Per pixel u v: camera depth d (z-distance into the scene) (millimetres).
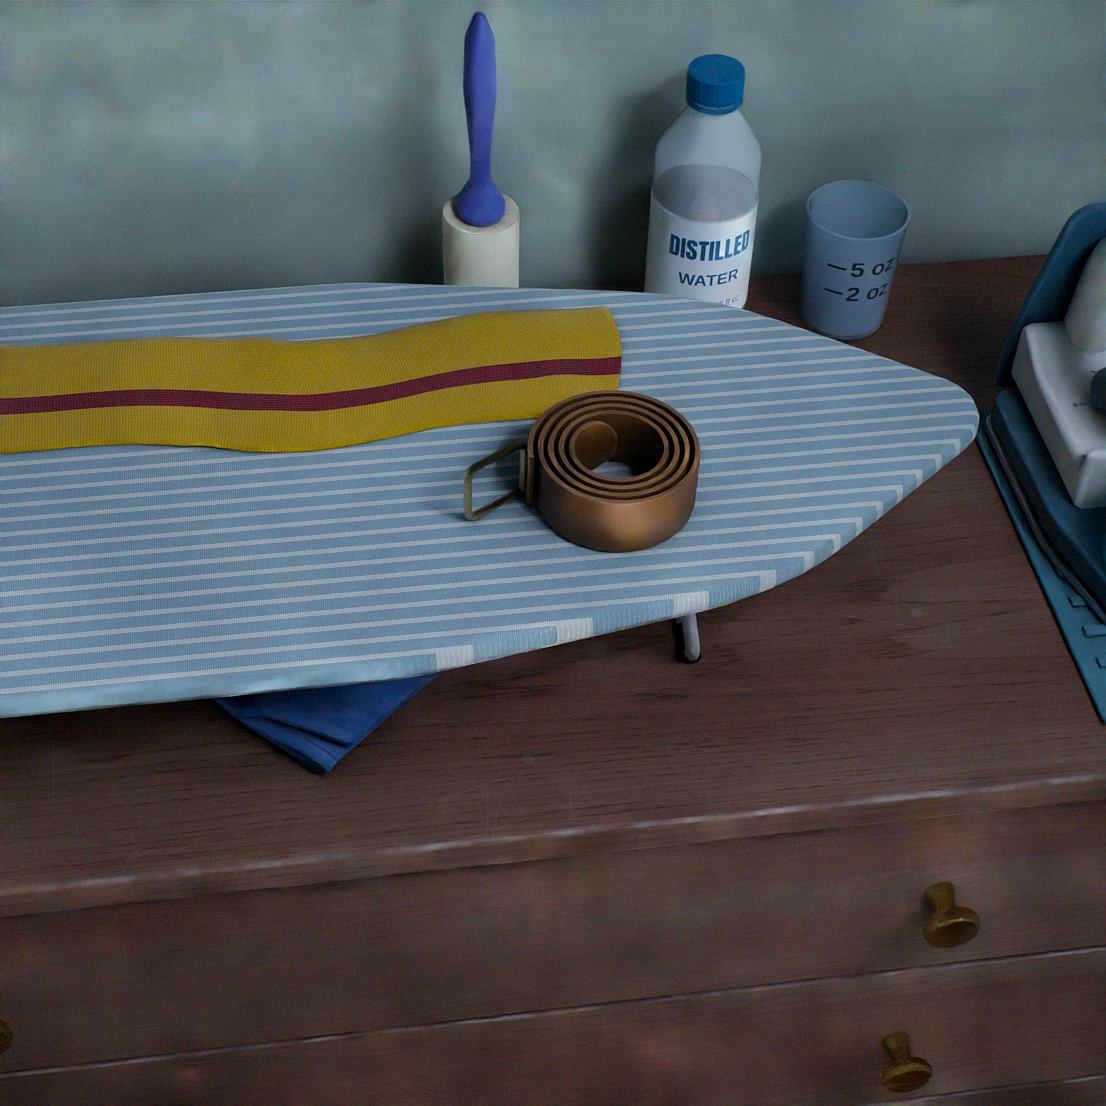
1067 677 1043
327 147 1186
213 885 952
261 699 1007
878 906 1069
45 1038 1044
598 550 957
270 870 949
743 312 1094
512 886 1003
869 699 1029
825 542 966
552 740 1005
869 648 1055
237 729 1006
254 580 938
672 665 1043
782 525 972
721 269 1181
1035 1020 1189
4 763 987
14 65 1116
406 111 1175
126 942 990
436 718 1014
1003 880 1068
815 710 1023
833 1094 1221
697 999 1113
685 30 1163
